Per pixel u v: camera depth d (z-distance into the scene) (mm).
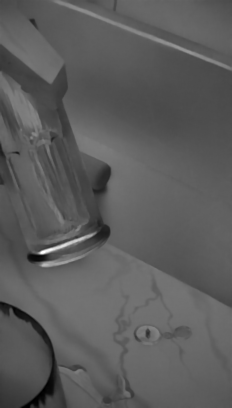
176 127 606
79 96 647
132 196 604
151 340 443
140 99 613
